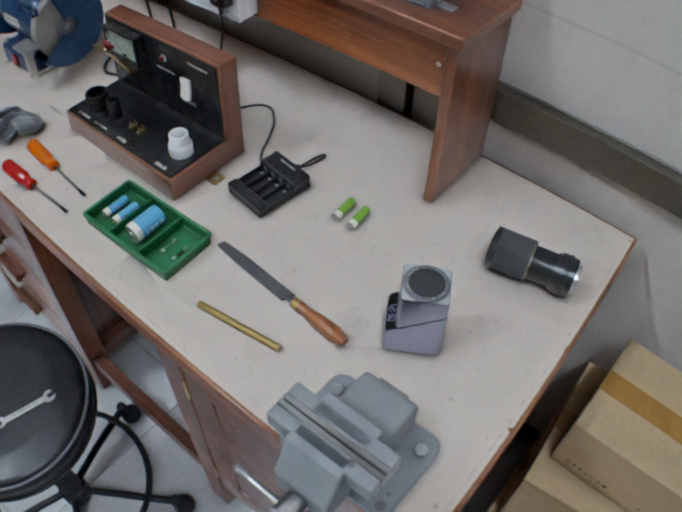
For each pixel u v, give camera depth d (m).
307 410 0.670
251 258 0.972
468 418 0.801
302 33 1.042
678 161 0.911
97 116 1.123
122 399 1.677
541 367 0.851
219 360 0.852
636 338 1.183
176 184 1.031
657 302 1.097
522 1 0.933
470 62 0.887
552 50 0.951
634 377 1.020
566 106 0.997
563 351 0.869
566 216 1.046
